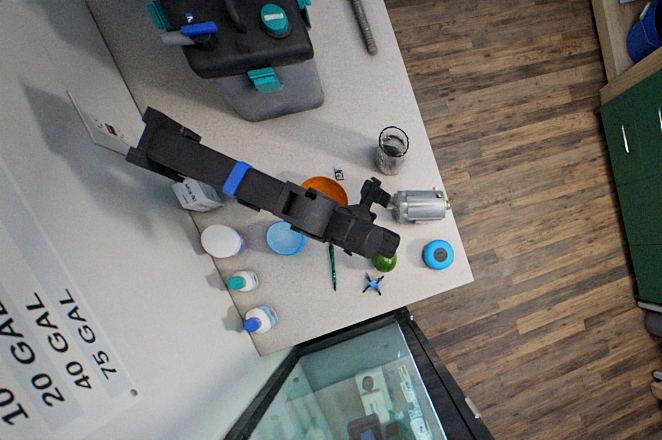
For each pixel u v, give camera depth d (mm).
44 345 434
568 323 2360
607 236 2347
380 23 1025
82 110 678
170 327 698
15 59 570
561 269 2289
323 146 1030
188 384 686
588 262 2336
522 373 2318
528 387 2345
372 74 1038
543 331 2317
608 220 2332
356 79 1029
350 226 675
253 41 697
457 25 1910
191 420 655
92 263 566
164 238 799
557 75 2100
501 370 2273
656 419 2689
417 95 1905
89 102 709
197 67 682
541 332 2314
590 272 2351
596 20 2064
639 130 1899
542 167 2156
